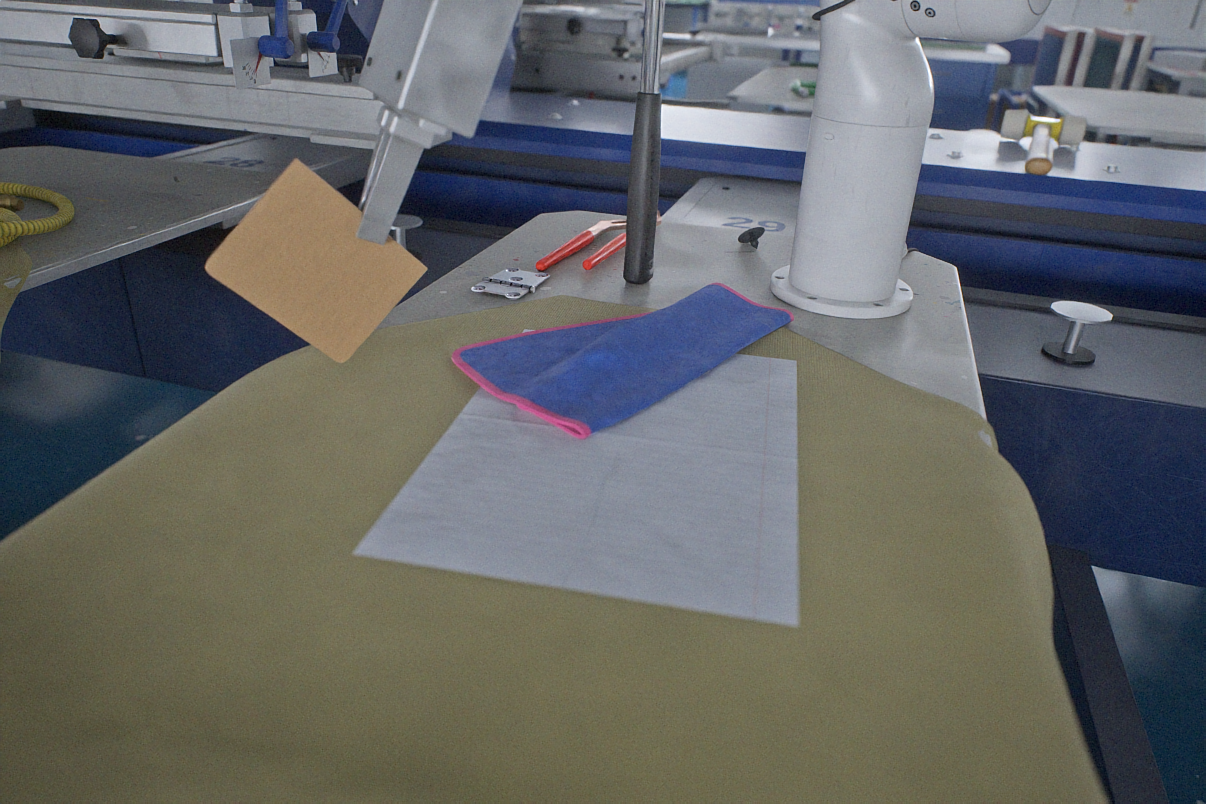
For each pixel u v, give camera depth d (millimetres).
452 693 335
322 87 1028
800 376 616
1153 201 1181
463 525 435
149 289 1117
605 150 1373
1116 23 5339
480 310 705
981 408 589
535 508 451
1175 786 1357
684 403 569
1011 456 871
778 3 4662
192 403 2355
